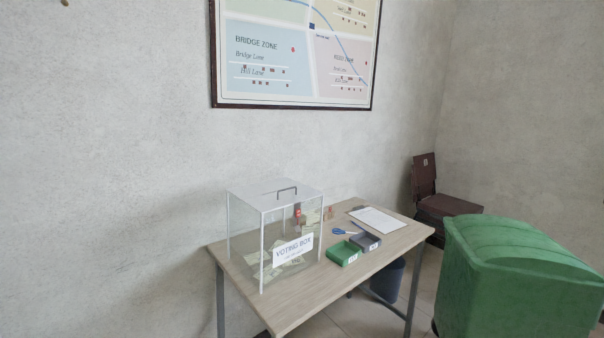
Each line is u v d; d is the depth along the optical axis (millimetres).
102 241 928
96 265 930
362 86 1713
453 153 2558
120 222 954
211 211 1183
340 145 1692
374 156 1979
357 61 1634
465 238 1320
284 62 1280
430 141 2593
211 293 1264
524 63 2084
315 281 988
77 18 779
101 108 856
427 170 2344
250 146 1252
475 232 1320
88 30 800
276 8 1196
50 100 774
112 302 986
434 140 2652
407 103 2155
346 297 1992
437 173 2696
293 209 932
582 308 1061
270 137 1319
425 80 2285
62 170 821
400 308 1918
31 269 817
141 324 1072
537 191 2101
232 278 979
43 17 734
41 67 750
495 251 1146
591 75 1817
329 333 1678
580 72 1856
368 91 1765
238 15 1087
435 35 2250
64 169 824
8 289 792
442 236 2062
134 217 981
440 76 2465
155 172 999
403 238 1342
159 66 942
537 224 2121
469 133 2434
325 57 1451
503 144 2242
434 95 2457
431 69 2319
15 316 814
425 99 2352
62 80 783
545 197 2067
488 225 1360
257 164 1298
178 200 1076
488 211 2378
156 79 943
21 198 773
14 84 722
